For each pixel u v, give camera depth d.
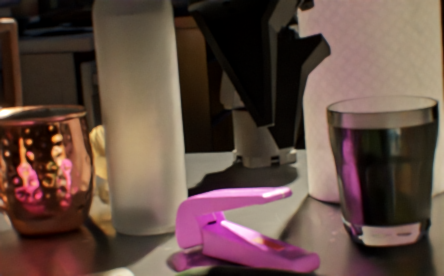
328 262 0.781
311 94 0.958
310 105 0.962
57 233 0.916
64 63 3.267
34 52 3.280
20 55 3.294
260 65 0.659
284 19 0.661
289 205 0.962
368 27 0.912
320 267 0.771
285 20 0.694
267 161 1.135
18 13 4.077
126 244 0.872
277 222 0.906
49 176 0.891
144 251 0.847
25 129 0.887
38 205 0.896
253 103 0.657
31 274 0.807
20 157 0.889
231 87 1.123
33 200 0.894
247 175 1.102
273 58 0.654
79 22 3.862
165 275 0.780
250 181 1.073
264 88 0.651
